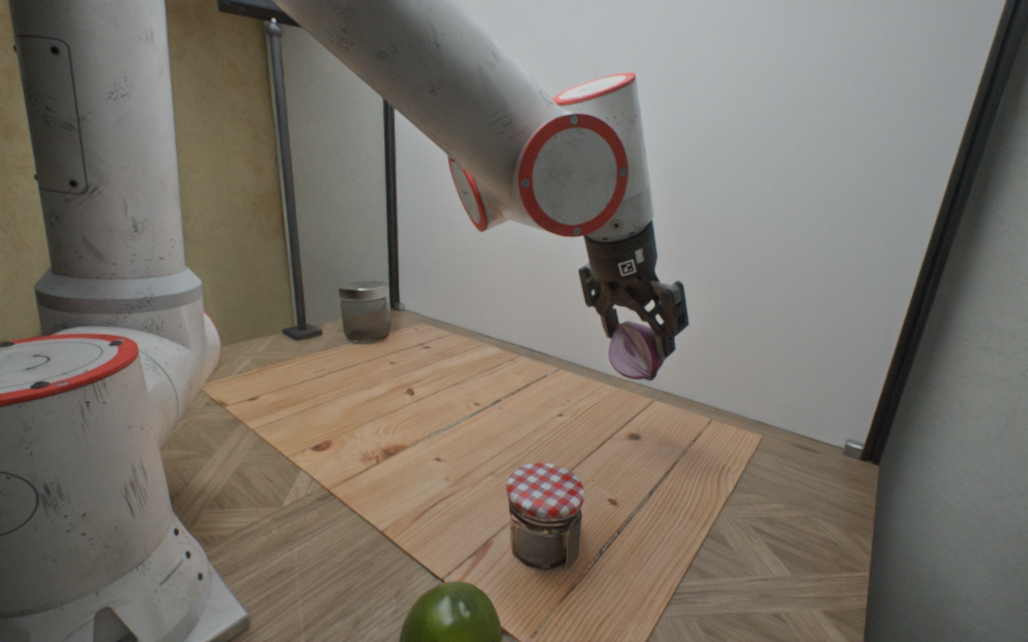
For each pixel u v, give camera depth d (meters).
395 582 0.417
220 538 0.458
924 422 0.622
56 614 0.289
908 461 0.642
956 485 0.614
